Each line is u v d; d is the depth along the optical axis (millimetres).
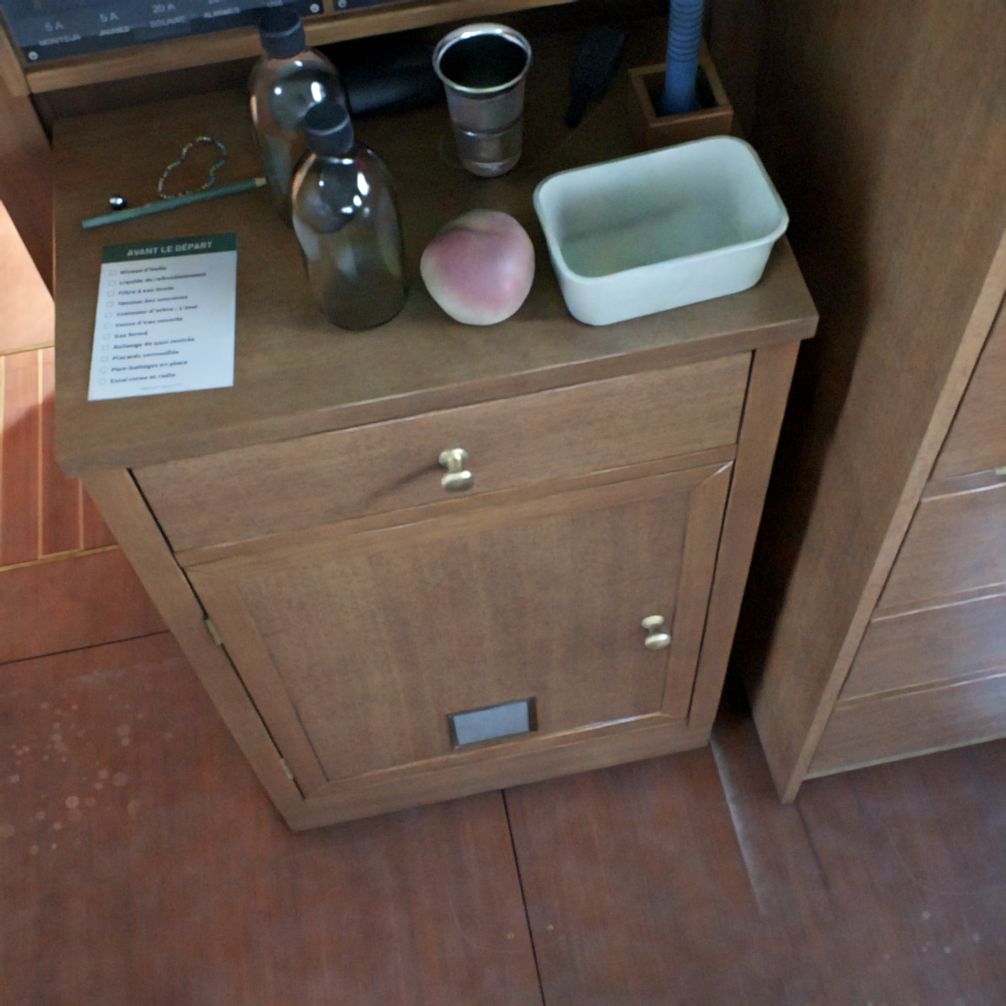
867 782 1682
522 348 941
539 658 1390
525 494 1105
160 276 993
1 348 2135
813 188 1114
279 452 986
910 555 1136
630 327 947
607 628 1362
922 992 1545
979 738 1605
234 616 1180
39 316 2168
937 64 837
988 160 793
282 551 1104
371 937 1609
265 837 1682
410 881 1643
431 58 1055
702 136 1003
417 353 944
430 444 1016
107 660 1827
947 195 858
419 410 943
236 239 1010
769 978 1561
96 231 1023
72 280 997
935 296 907
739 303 954
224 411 924
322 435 980
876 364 1044
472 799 1695
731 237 986
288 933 1616
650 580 1290
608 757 1680
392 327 958
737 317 947
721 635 1423
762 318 945
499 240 900
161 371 945
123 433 919
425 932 1609
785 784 1624
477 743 1550
